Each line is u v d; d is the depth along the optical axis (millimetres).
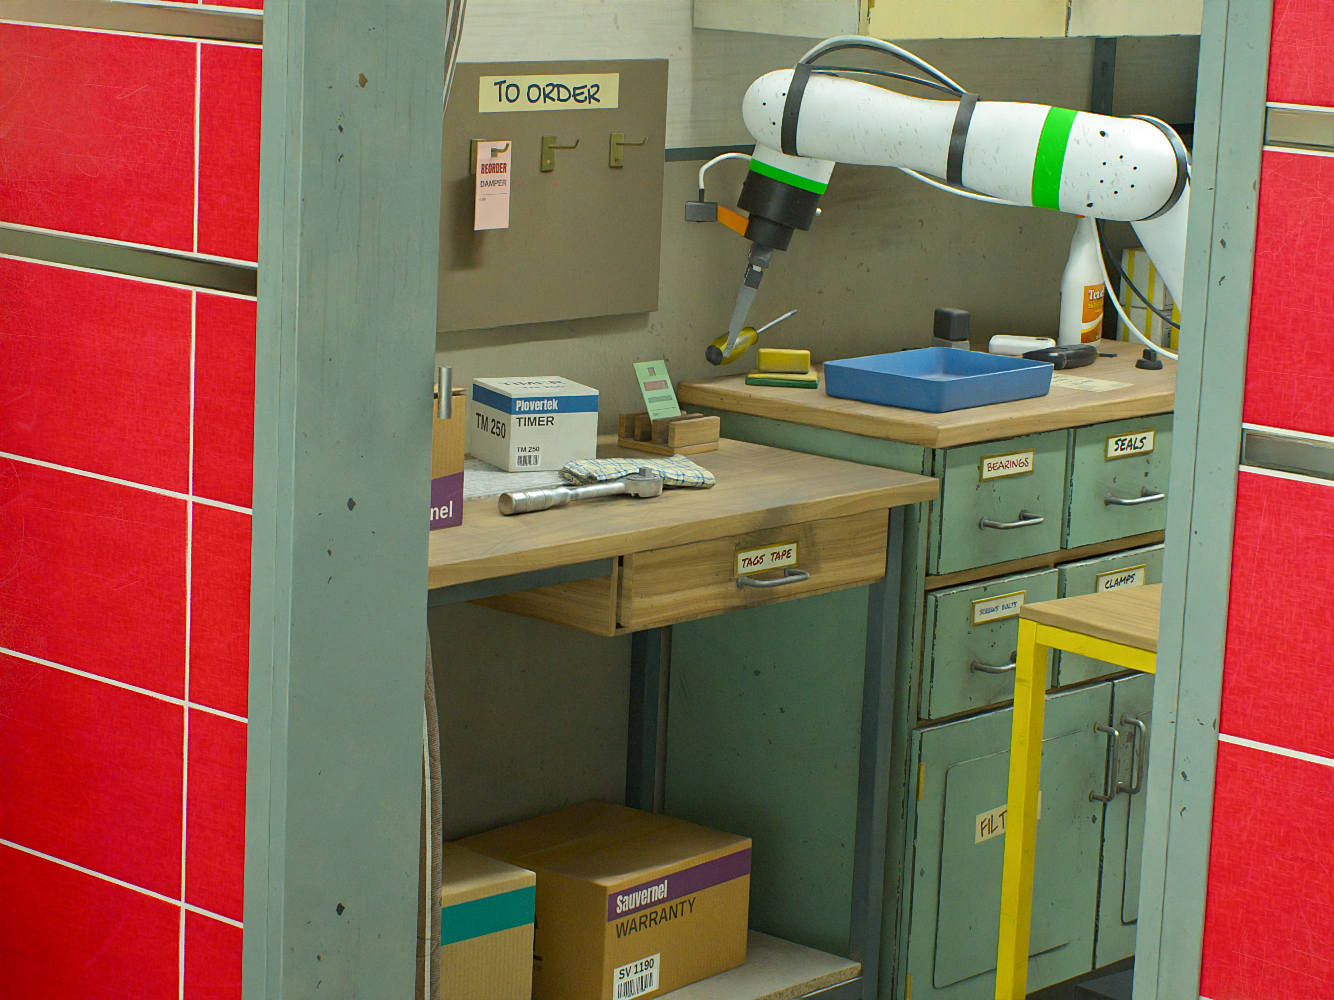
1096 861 4880
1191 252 2518
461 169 4331
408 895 3403
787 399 4589
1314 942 2519
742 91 4739
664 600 4050
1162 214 4231
